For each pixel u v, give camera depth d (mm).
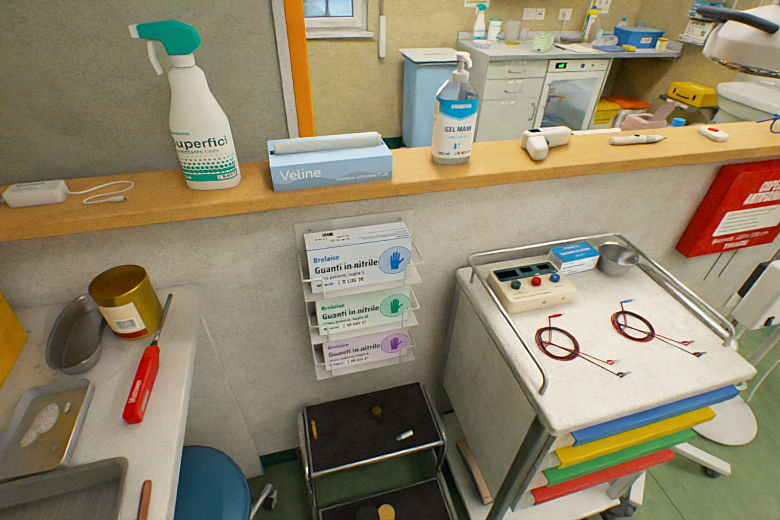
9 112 713
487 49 2965
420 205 881
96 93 733
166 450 566
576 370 754
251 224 800
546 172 841
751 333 1969
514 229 1003
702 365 768
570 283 898
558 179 940
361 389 1257
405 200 863
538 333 823
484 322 871
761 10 604
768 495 1363
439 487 1188
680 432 870
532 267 940
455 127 779
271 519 1280
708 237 1160
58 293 779
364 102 3364
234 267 852
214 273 848
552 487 869
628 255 993
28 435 571
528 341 808
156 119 788
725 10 580
